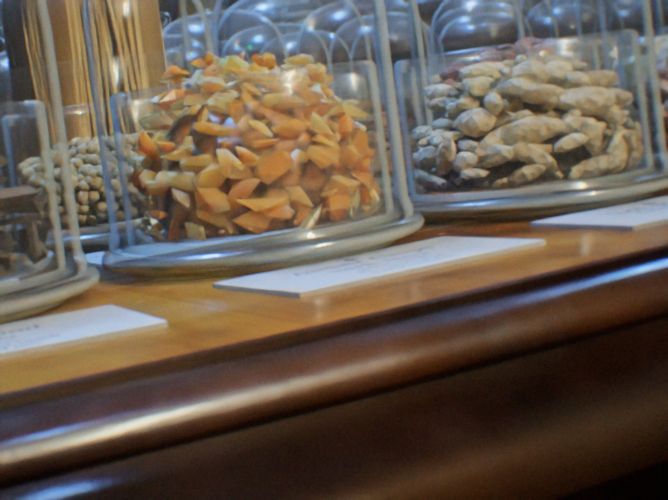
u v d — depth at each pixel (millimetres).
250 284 324
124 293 347
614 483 353
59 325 296
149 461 226
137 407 229
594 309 277
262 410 237
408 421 246
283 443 236
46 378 240
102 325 288
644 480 358
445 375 256
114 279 382
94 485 221
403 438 242
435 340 258
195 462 228
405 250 351
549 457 246
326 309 278
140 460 226
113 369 241
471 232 384
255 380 239
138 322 286
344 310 273
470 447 242
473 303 276
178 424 229
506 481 240
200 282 350
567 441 249
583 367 269
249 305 297
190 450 230
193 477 226
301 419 240
